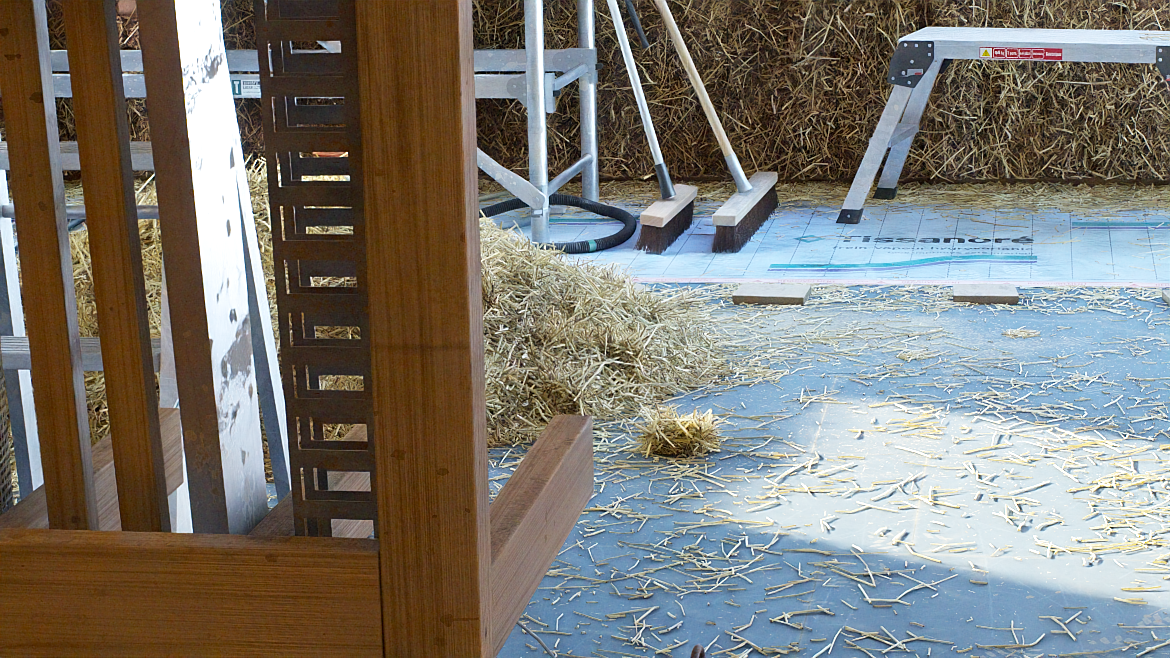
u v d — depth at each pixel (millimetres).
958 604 4019
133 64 7668
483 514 1172
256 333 3371
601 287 5679
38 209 1199
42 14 1180
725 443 4961
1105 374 5407
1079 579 4121
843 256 6682
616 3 6864
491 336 5231
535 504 1293
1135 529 4368
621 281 5738
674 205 6883
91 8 1168
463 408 1146
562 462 1365
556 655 3831
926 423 5062
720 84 7563
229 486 1248
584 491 1431
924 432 4985
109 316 1218
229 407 1247
